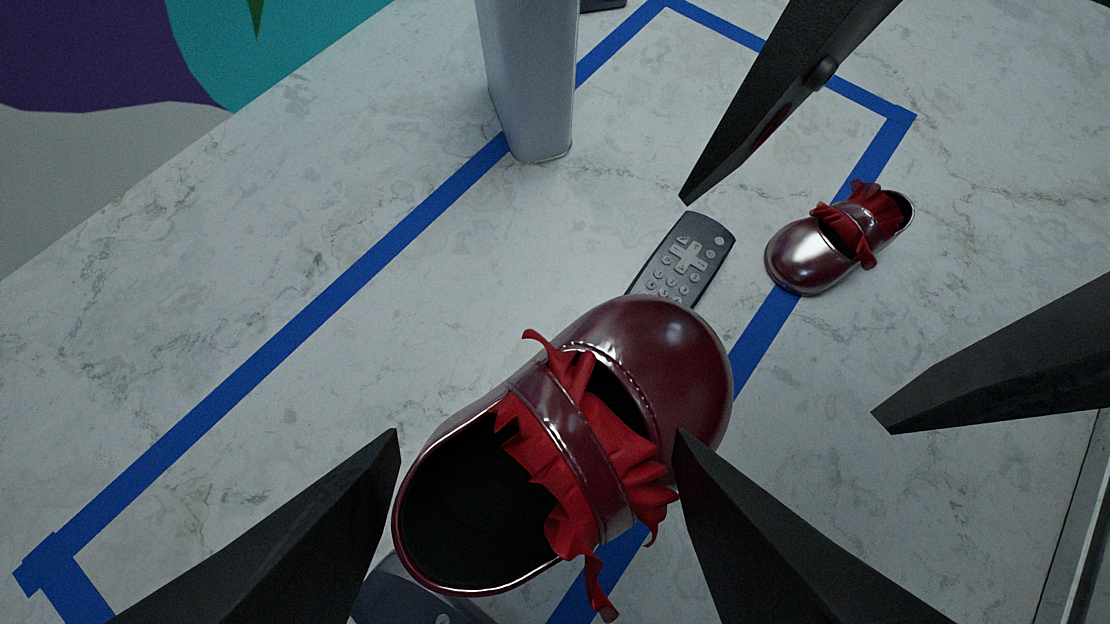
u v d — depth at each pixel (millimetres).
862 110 397
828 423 293
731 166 91
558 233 346
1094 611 230
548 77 292
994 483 280
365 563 81
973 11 450
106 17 287
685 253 315
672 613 252
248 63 372
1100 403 62
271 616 57
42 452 281
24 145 292
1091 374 62
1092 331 67
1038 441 290
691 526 87
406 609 234
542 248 340
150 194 355
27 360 303
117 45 299
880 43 430
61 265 331
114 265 331
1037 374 65
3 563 258
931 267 338
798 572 57
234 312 318
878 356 311
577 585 257
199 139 377
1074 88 411
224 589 53
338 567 72
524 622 250
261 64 381
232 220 347
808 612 56
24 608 249
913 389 83
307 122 385
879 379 305
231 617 51
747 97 79
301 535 63
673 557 263
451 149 375
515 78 289
